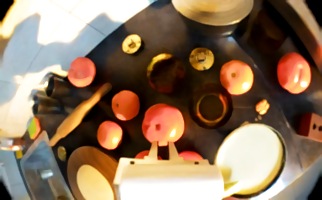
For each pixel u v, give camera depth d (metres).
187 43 0.358
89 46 0.443
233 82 0.278
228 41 0.326
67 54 0.414
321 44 0.169
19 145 0.555
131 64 0.402
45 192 0.684
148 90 0.381
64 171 0.469
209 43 0.341
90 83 0.445
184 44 0.361
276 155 0.167
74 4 0.279
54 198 0.715
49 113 0.450
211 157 0.321
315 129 0.199
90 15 0.339
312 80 0.244
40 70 0.389
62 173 0.474
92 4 0.311
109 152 0.405
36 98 0.429
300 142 0.248
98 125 0.423
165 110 0.293
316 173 0.724
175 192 0.079
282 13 0.244
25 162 0.634
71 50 0.410
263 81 0.295
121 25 0.427
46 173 0.710
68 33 0.347
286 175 0.251
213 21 0.275
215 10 0.272
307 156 0.234
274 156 0.168
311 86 0.245
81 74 0.377
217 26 0.282
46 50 0.344
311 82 0.245
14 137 0.578
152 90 0.377
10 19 0.182
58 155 0.443
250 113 0.301
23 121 0.535
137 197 0.080
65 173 0.467
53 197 0.713
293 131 0.259
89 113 0.437
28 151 0.585
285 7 0.219
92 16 0.346
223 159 0.193
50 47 0.345
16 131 0.552
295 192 0.788
